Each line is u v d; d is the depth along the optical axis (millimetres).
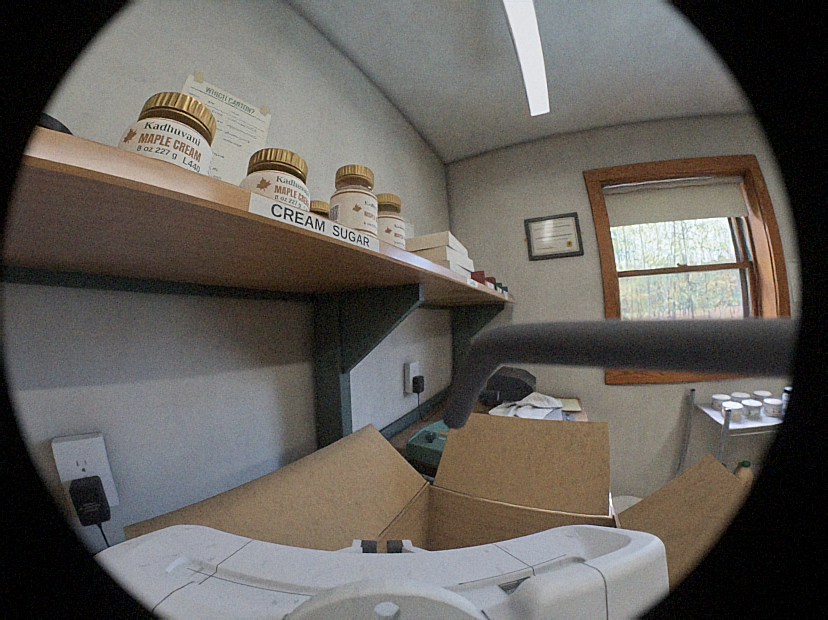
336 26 593
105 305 239
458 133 1220
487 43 657
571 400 976
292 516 171
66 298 189
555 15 485
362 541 109
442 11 545
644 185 908
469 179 1435
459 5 517
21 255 101
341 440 286
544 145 1176
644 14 355
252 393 443
